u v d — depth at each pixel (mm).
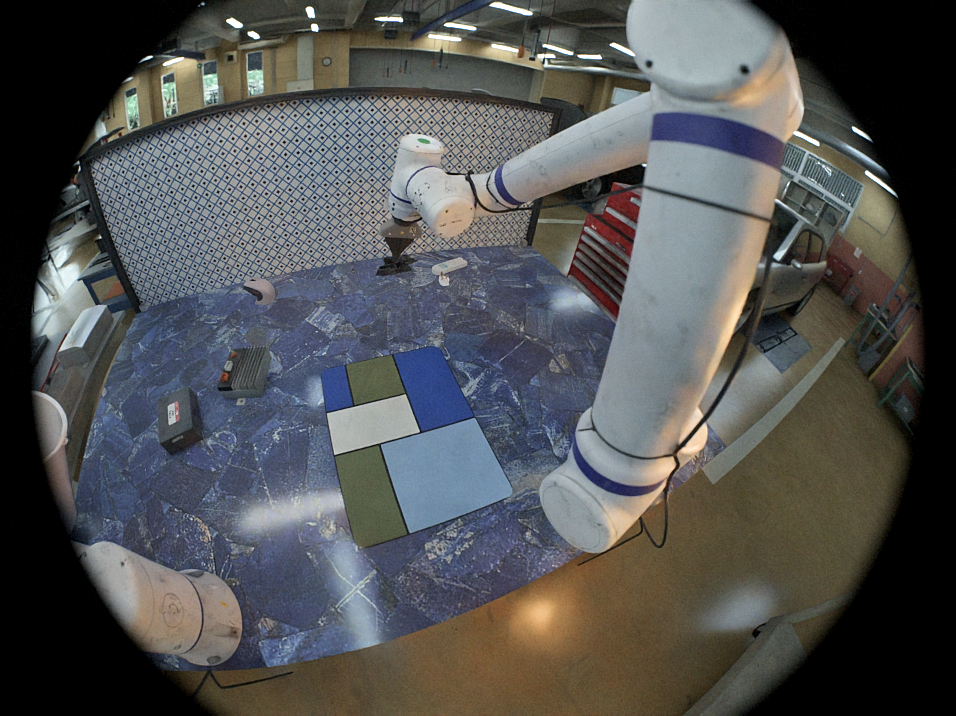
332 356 902
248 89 7399
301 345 915
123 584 192
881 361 2652
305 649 391
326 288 1135
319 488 626
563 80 11247
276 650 373
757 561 1170
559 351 1049
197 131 663
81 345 630
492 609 1038
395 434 751
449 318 1095
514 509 660
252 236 1013
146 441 582
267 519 550
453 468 710
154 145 601
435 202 579
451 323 1077
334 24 6921
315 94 767
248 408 729
